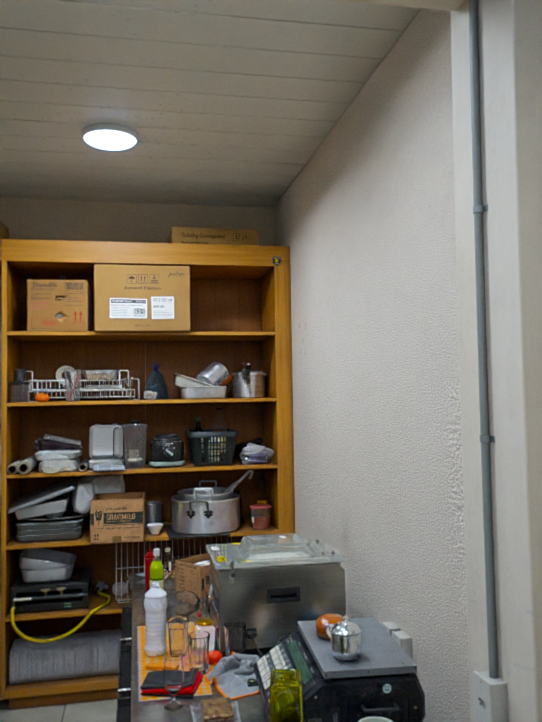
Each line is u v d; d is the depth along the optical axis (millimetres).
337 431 3230
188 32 2401
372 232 2742
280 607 2638
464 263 1771
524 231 1527
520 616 1530
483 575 1689
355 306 2956
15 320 4132
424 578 2277
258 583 2627
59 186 4121
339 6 2258
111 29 2376
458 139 1801
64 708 3788
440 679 2167
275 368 4137
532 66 1550
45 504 3883
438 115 2150
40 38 2431
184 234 4131
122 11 2267
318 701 1887
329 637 2124
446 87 2095
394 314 2517
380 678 1919
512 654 1565
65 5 2230
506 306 1574
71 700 3838
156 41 2461
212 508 3969
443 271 2119
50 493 3884
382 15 2316
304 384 3846
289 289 4154
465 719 2008
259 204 4569
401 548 2469
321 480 3513
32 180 4001
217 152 3582
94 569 4306
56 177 3951
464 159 1769
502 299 1591
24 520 3962
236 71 2693
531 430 1507
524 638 1516
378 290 2679
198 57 2578
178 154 3603
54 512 3906
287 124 3226
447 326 2095
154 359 4438
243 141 3432
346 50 2544
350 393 3033
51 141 3398
